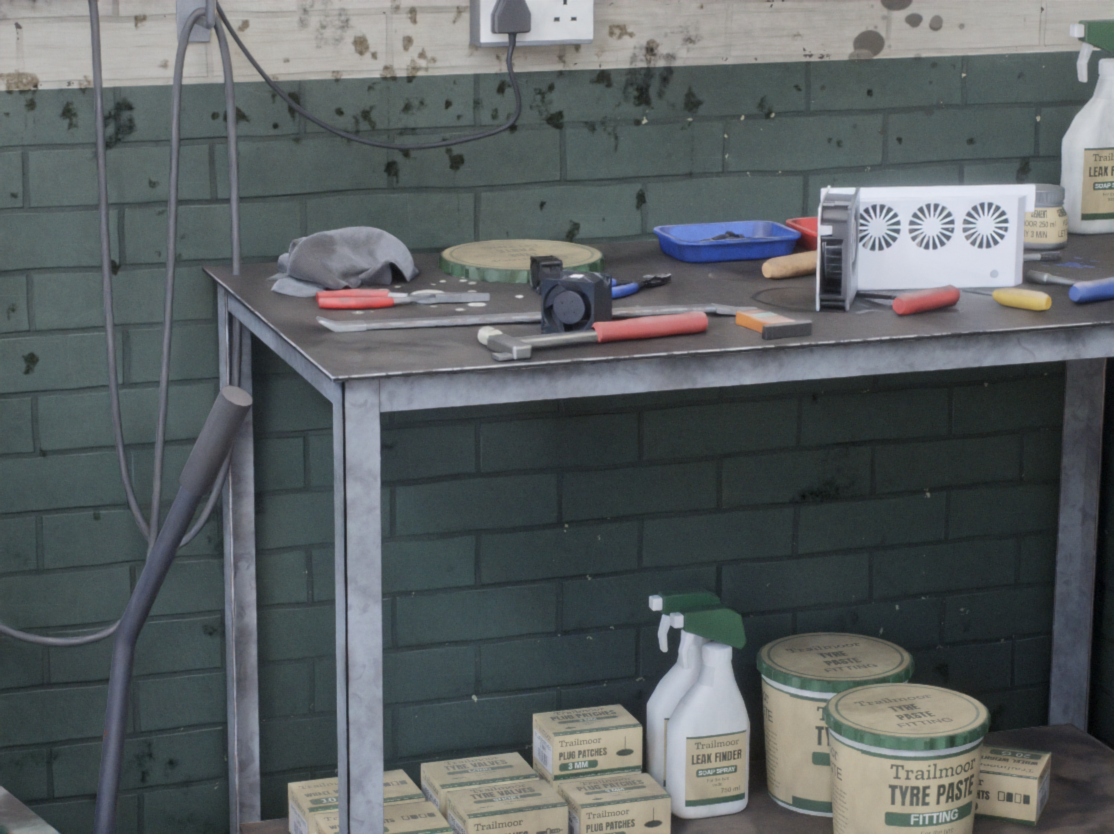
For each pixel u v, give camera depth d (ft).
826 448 12.591
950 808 11.354
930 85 12.349
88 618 11.654
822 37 12.130
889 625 12.905
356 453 9.684
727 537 12.531
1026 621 13.139
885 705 11.560
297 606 11.942
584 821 11.637
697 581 12.533
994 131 12.503
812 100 12.181
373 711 9.924
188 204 11.393
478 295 10.737
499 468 12.099
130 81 11.203
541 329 10.200
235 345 11.293
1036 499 13.006
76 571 11.591
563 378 9.885
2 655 11.571
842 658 12.127
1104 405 13.009
